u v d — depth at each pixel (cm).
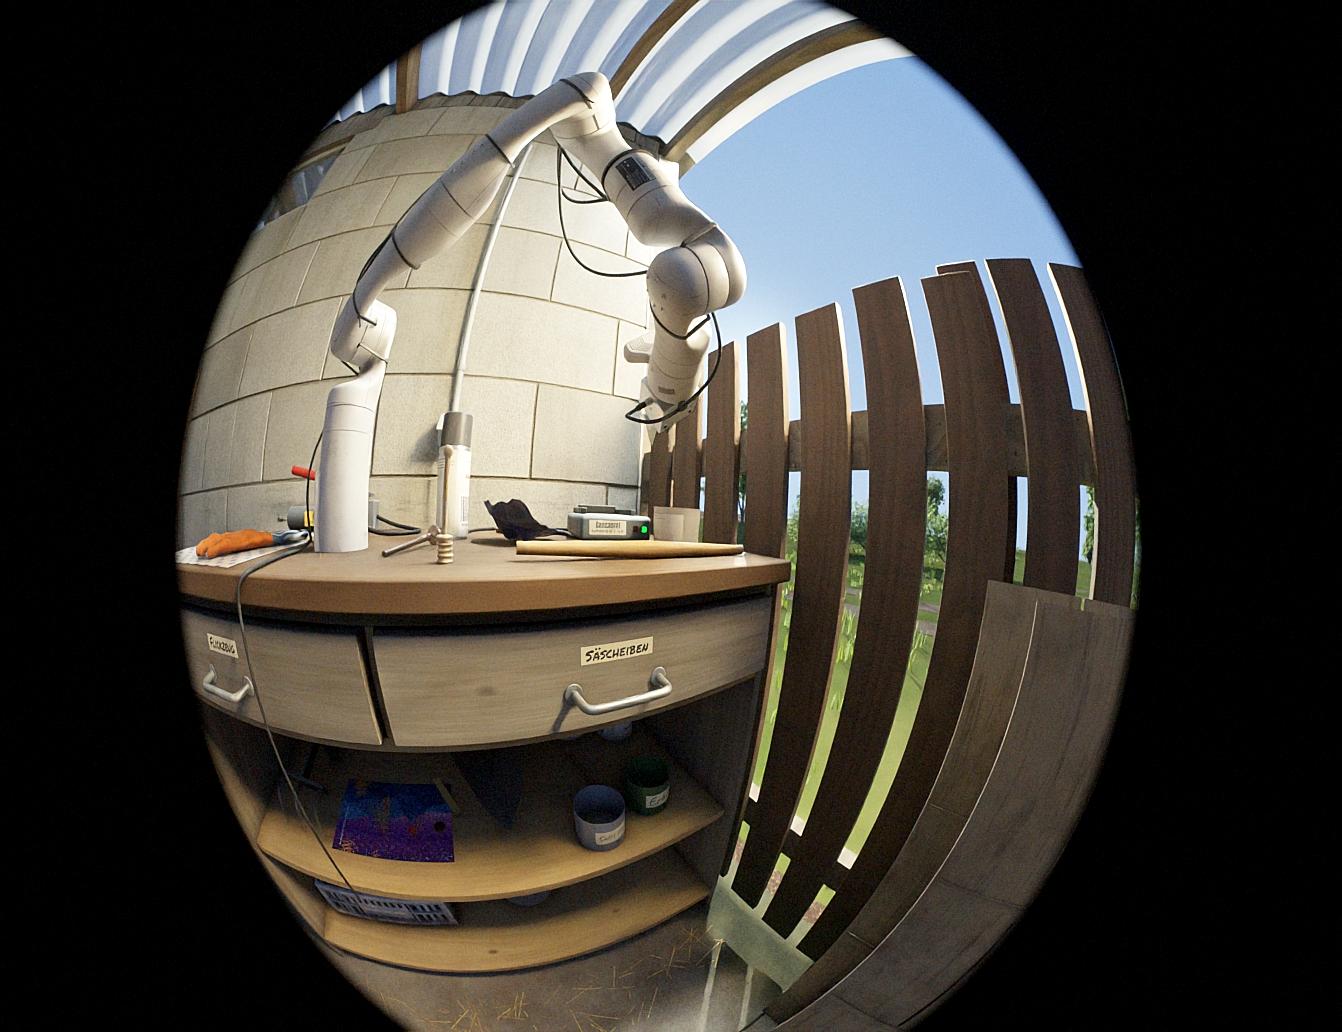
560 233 77.8
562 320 83.8
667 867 64.0
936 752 26.1
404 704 21.4
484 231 63.9
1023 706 9.5
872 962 10.2
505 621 29.0
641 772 62.8
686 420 79.7
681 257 22.3
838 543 44.6
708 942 45.1
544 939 36.9
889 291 31.3
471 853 34.7
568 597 29.1
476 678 25.8
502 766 49.1
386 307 26.7
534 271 76.0
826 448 46.0
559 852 41.3
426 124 31.8
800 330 48.0
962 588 26.4
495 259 68.4
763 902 55.5
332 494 24.3
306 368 38.1
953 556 27.8
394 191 38.9
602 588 31.0
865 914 19.8
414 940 19.6
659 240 25.6
